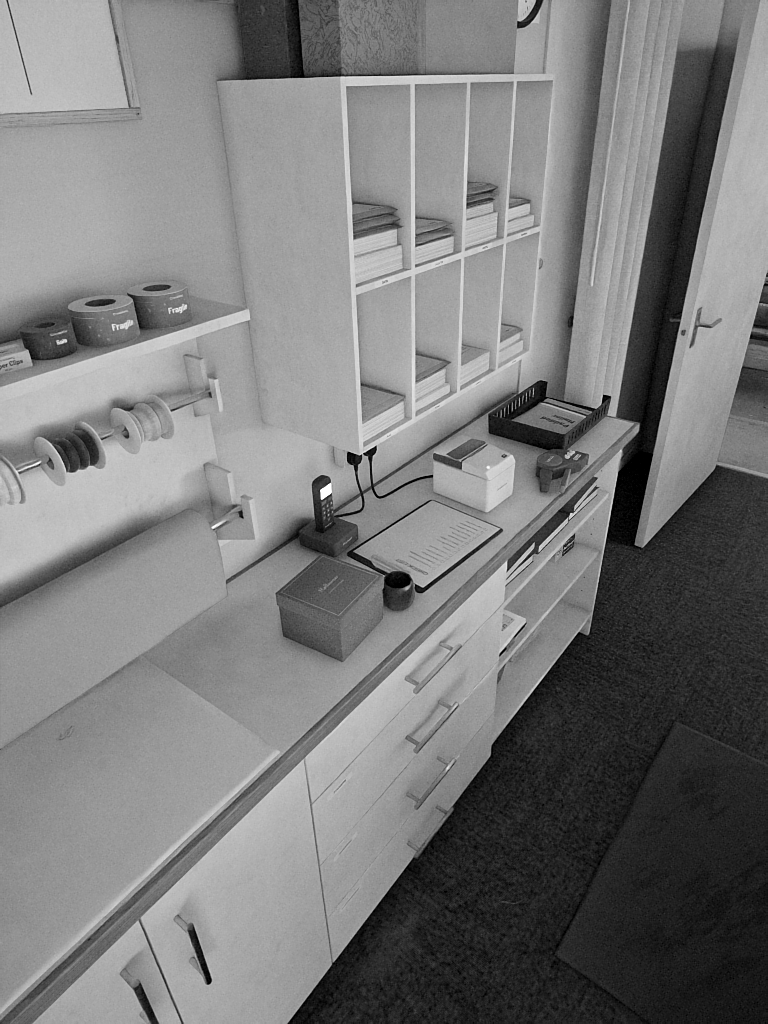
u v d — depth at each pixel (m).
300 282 1.204
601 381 2.480
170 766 1.098
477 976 1.641
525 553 1.931
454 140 1.276
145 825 1.010
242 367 1.360
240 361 1.351
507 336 1.689
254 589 1.480
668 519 3.294
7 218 0.939
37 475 1.071
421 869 1.868
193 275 1.204
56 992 0.844
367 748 1.371
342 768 1.312
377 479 1.872
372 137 1.185
